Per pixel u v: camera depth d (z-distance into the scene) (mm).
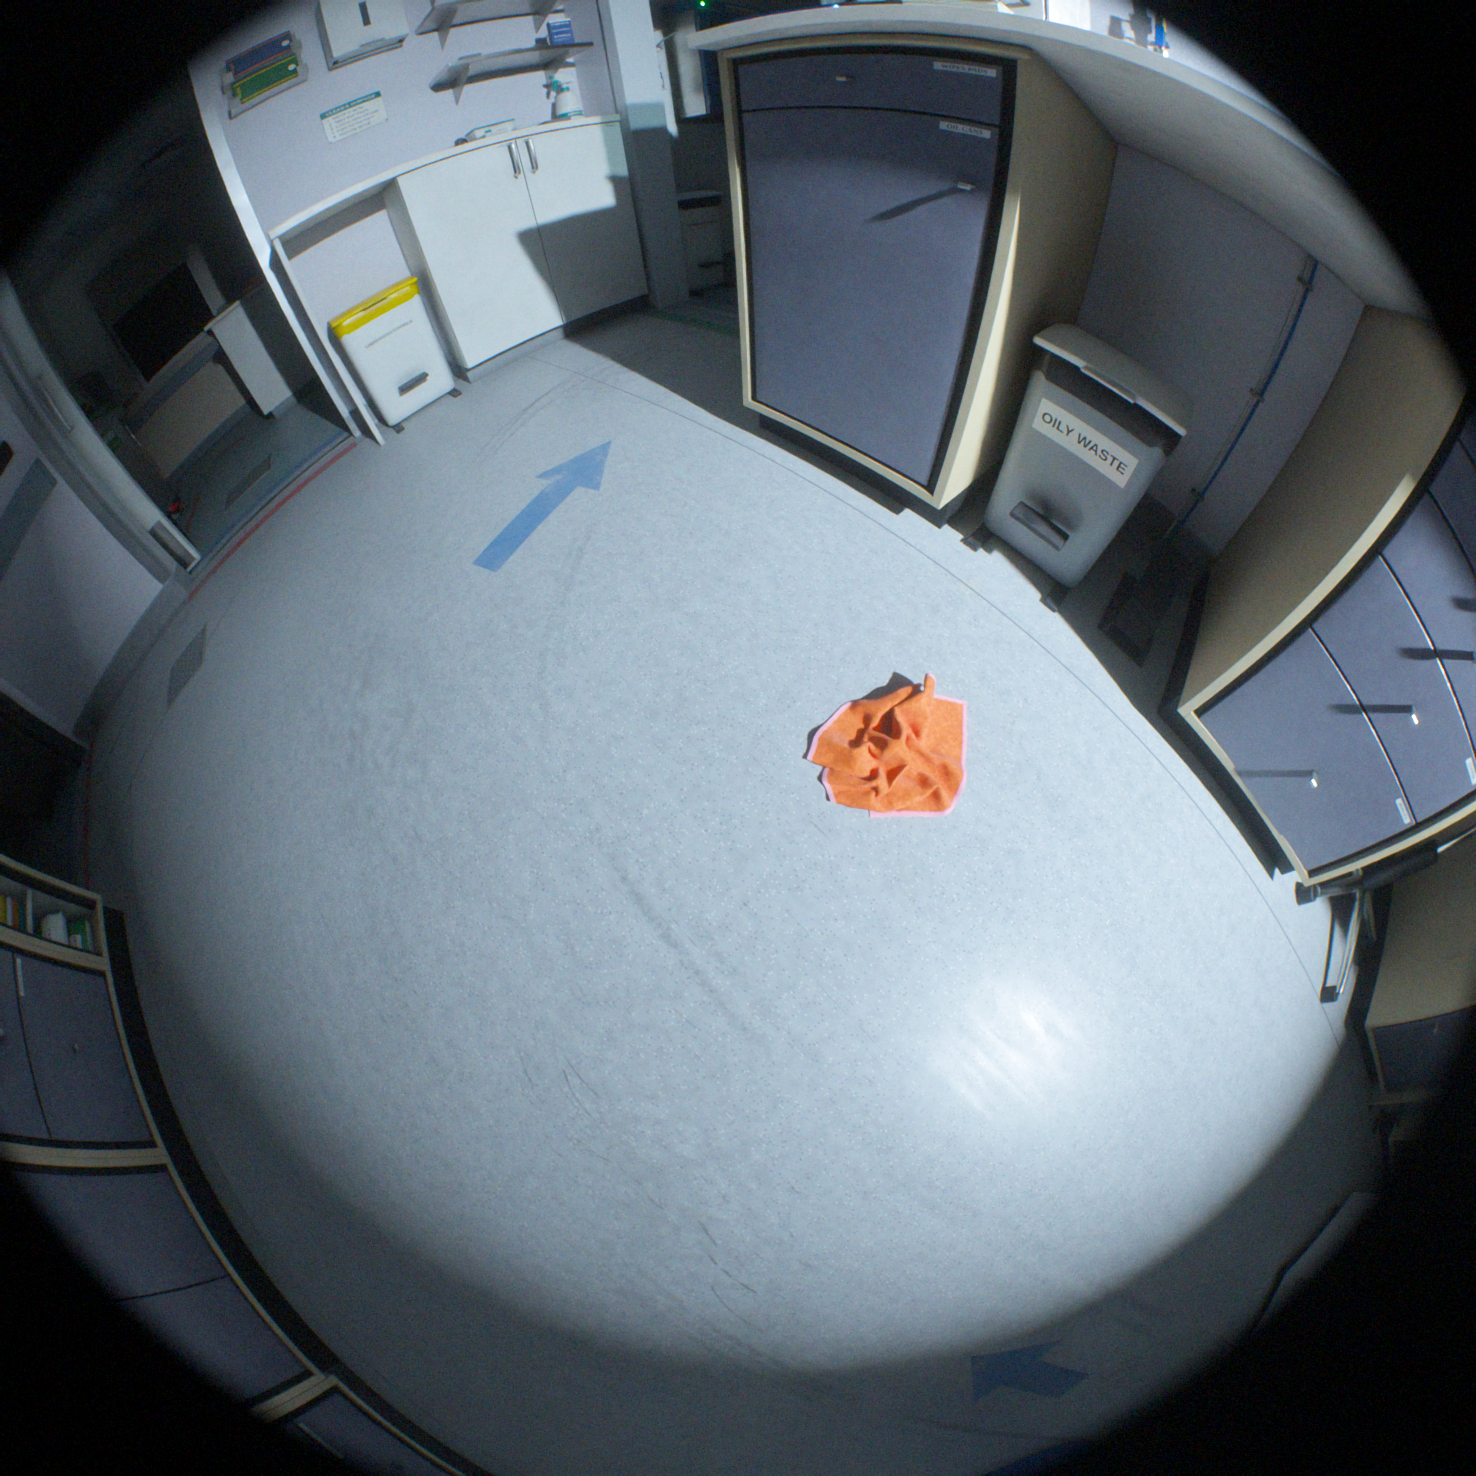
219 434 2276
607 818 640
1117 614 669
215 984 524
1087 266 444
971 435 620
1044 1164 347
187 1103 378
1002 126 174
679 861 607
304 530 1097
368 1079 474
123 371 1075
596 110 754
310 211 484
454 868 622
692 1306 305
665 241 1284
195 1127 352
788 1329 269
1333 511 195
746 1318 288
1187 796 545
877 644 724
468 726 724
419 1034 512
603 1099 473
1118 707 633
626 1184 414
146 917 579
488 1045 507
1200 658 532
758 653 734
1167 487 670
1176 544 729
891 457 746
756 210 509
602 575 835
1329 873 287
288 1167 367
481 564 887
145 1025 445
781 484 910
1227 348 334
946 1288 269
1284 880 422
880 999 504
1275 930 389
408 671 788
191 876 629
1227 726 453
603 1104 469
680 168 1193
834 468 926
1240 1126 233
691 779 655
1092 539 616
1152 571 620
